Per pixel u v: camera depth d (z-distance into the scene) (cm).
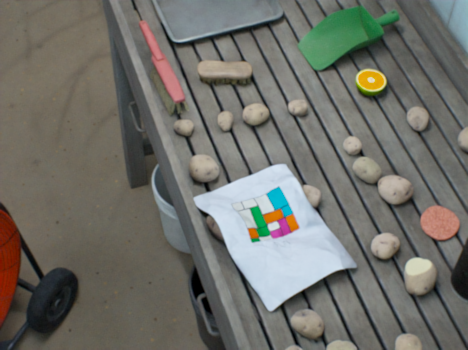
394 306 171.4
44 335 255.9
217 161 193.9
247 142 197.5
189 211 175.4
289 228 181.8
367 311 171.5
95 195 288.9
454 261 178.1
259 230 180.0
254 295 172.4
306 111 201.5
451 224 182.9
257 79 210.2
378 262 177.8
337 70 213.7
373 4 228.5
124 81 249.0
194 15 224.2
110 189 290.6
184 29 220.8
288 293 168.8
